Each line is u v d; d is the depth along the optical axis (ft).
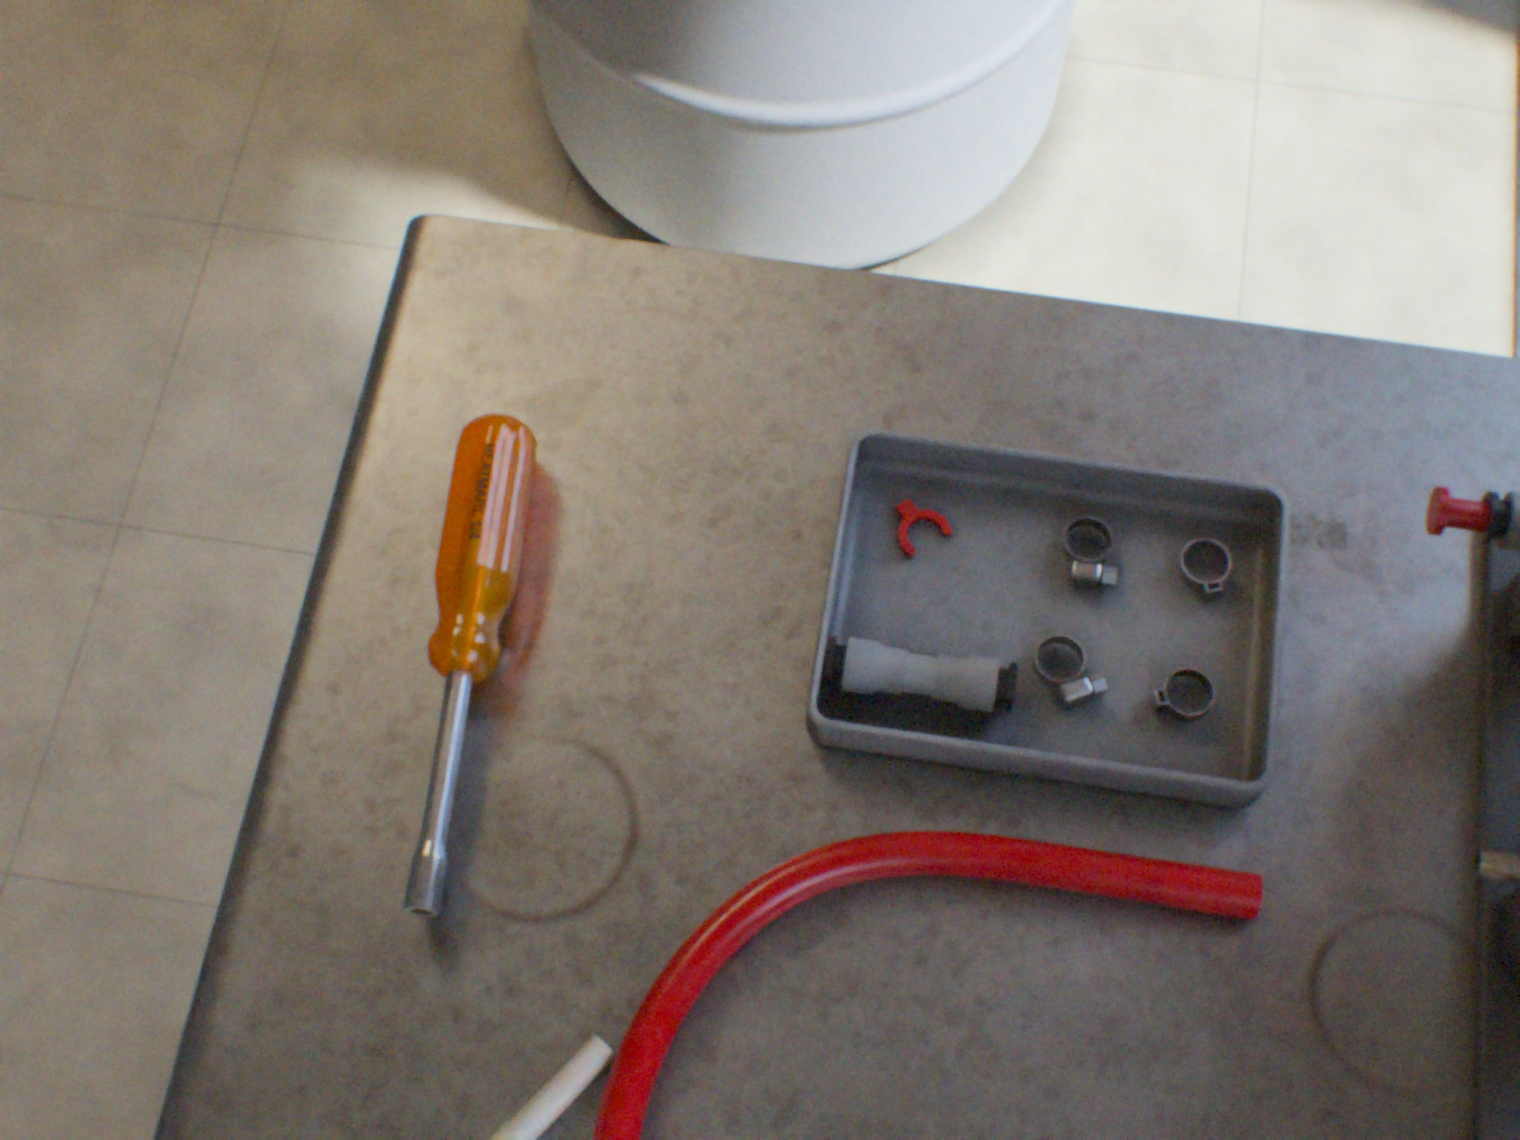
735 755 2.190
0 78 6.210
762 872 2.137
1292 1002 2.078
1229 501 2.274
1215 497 2.271
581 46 5.190
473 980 2.092
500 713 2.212
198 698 5.374
